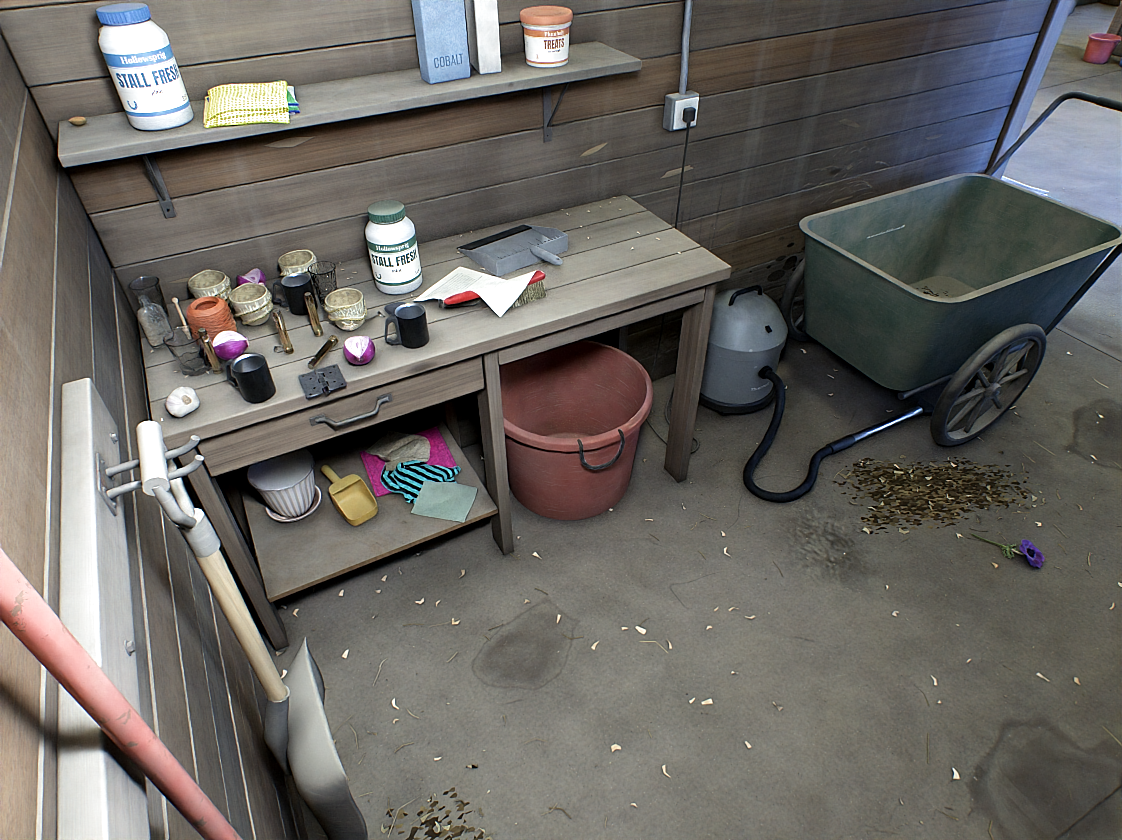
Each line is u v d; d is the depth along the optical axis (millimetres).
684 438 2371
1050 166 4640
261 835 1199
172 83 1432
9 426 733
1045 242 2738
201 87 1605
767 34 2233
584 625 2080
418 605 2140
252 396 1510
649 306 1930
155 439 886
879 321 2406
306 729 1315
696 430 2723
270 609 1919
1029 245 2791
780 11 2207
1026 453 2603
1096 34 6456
